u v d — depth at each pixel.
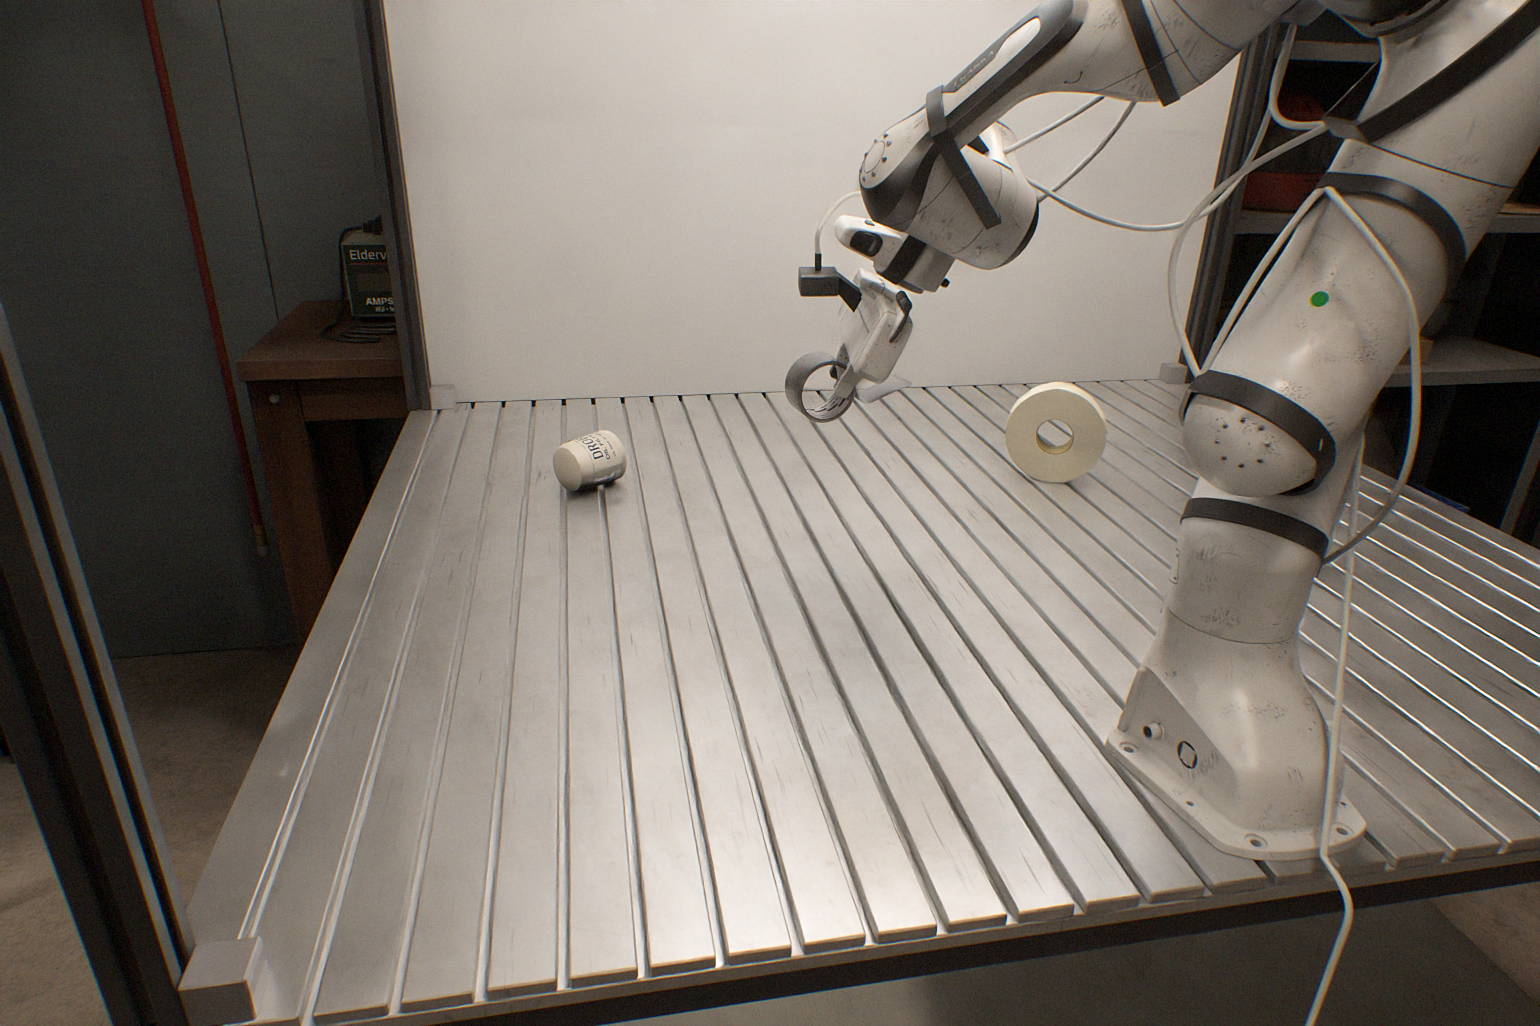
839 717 0.932
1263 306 0.713
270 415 1.804
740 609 1.116
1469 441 2.982
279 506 1.877
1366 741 0.919
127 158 2.009
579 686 0.968
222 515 2.351
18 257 2.043
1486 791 0.857
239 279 2.145
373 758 0.870
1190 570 0.820
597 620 1.085
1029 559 1.253
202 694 2.322
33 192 2.001
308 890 0.720
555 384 1.800
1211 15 0.721
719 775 0.850
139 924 0.572
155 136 2.003
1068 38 0.767
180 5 1.921
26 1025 1.517
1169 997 1.349
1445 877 0.818
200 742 2.158
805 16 1.627
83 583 0.519
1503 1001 1.357
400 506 1.353
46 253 2.050
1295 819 0.785
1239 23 0.725
